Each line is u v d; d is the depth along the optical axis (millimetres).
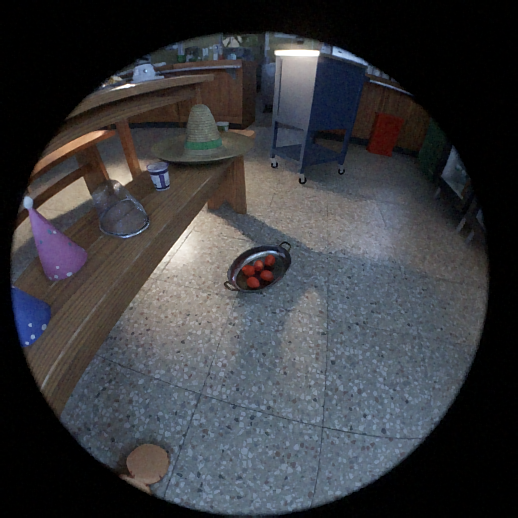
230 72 2267
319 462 532
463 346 755
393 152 2582
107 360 717
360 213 1428
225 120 2843
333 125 1473
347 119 1510
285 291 952
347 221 1352
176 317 851
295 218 1358
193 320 844
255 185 1673
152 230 503
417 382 675
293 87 1329
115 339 777
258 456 546
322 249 1155
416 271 1055
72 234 494
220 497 469
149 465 472
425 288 976
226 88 2544
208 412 624
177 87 895
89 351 488
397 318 860
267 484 496
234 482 499
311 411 629
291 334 810
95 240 477
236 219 1337
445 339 784
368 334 811
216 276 1006
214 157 847
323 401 648
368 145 2492
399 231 1301
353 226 1315
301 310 885
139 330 806
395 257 1126
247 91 2718
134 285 628
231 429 594
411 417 596
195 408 632
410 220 1402
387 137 2288
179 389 667
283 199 1525
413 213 1473
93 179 1430
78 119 496
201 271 1026
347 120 1517
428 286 985
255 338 797
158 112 2948
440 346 765
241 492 481
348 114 1481
